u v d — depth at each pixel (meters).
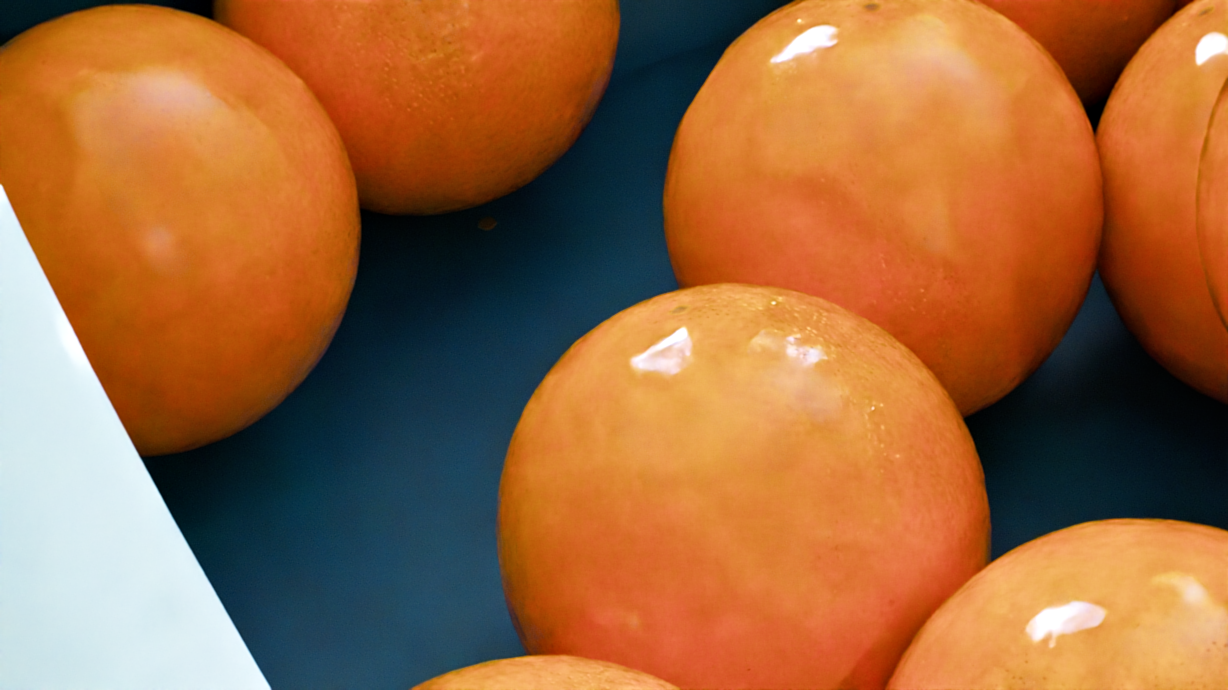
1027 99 0.438
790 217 0.432
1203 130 0.435
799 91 0.433
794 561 0.377
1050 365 0.498
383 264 0.522
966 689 0.357
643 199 0.534
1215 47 0.440
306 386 0.499
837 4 0.444
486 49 0.474
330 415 0.494
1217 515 0.470
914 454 0.387
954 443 0.397
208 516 0.477
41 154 0.428
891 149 0.428
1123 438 0.484
